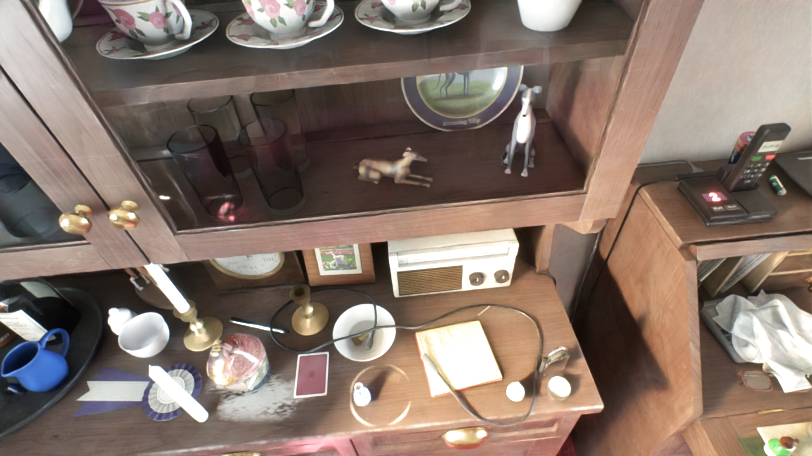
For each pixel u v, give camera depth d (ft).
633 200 3.119
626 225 3.289
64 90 1.424
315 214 1.982
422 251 2.793
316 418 2.573
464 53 1.562
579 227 2.368
